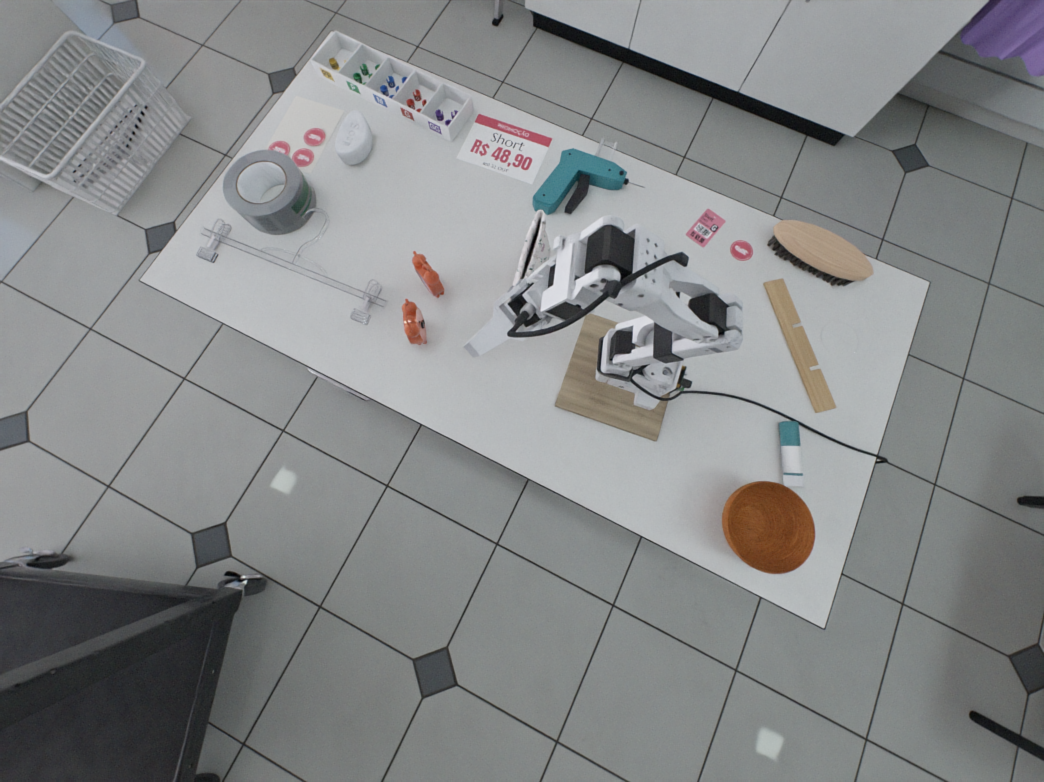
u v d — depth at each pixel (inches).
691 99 57.68
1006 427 47.89
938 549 44.88
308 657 42.09
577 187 24.49
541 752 40.43
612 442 21.99
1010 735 37.91
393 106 25.76
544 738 40.70
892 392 22.71
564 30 58.67
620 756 40.43
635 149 55.80
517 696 41.48
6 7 45.15
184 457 46.37
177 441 46.75
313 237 24.49
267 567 43.92
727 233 24.78
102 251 51.83
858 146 56.20
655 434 21.74
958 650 42.73
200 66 58.23
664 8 48.83
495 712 41.15
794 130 56.62
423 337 21.99
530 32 60.05
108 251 51.84
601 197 25.25
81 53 51.37
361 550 44.38
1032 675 42.28
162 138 54.00
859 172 55.30
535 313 12.60
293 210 23.41
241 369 48.64
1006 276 52.11
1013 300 51.39
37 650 35.22
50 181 46.85
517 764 40.20
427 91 26.73
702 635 42.84
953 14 38.62
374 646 42.36
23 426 46.97
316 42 59.32
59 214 52.98
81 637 35.48
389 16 60.47
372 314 23.46
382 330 23.26
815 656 42.50
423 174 25.50
